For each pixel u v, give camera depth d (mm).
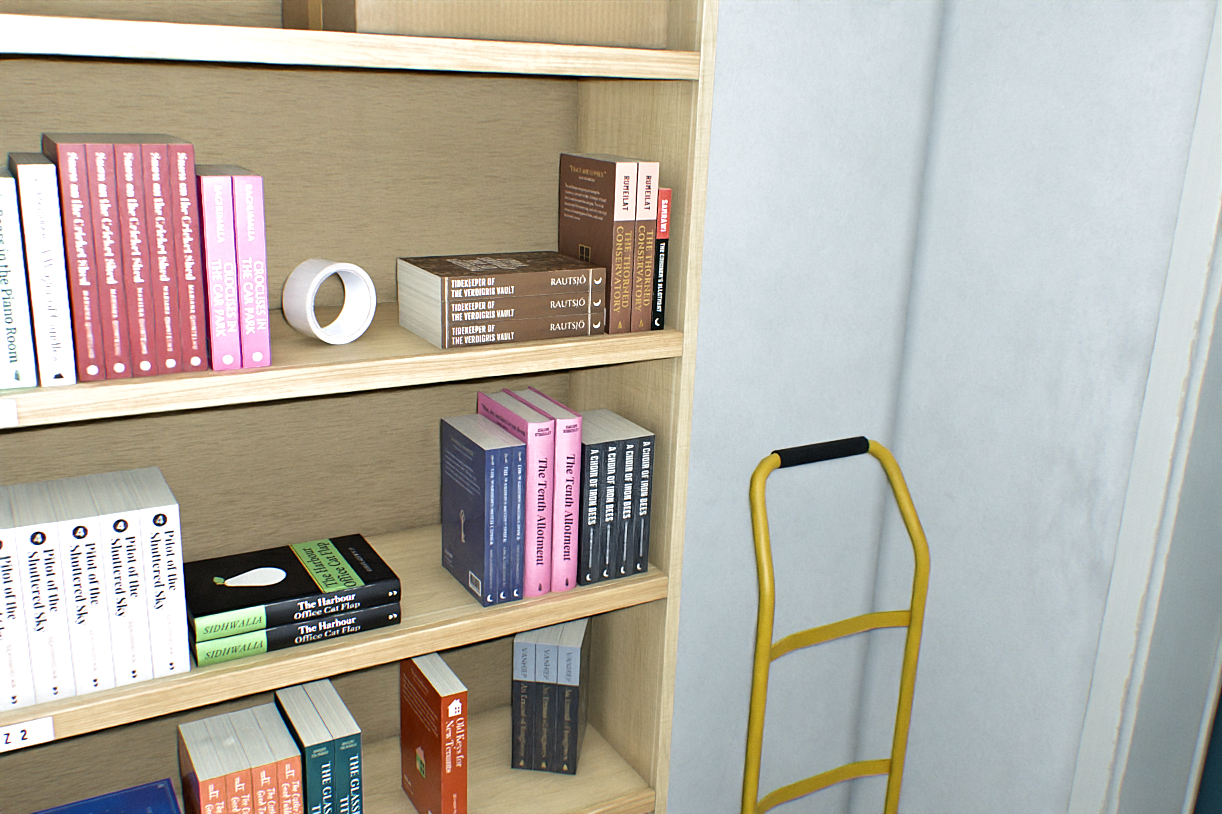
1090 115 1700
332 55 1114
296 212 1435
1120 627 1736
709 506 1957
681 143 1383
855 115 1888
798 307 1938
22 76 1243
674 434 1471
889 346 2075
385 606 1343
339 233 1471
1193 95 1558
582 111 1585
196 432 1446
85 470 1389
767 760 2212
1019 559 1912
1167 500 1656
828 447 1861
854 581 2200
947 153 1949
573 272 1346
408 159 1491
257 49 1077
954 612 2055
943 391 2018
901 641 2184
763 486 1784
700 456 1916
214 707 1561
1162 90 1597
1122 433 1713
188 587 1300
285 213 1428
